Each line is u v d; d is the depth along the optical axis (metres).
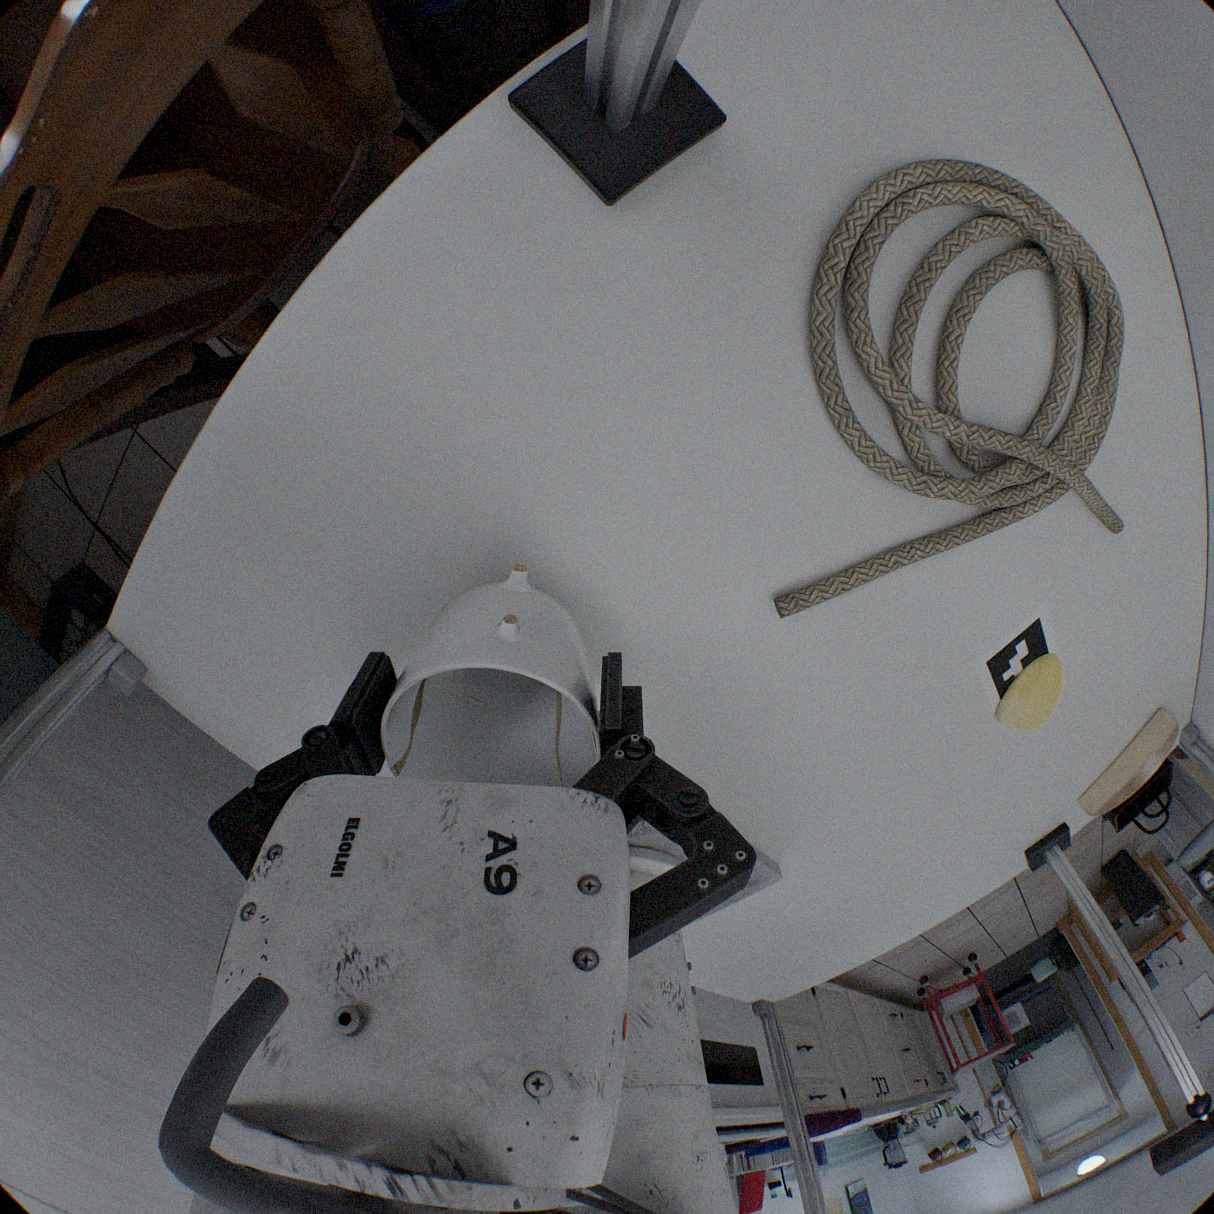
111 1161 0.216
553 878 0.111
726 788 0.339
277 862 0.110
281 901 0.100
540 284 0.189
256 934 0.092
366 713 0.174
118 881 0.474
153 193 0.182
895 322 0.197
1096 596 0.288
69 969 0.344
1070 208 0.166
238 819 0.136
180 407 0.633
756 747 0.321
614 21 0.087
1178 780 1.346
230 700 0.278
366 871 0.108
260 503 0.222
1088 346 0.197
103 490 0.924
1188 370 0.205
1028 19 0.113
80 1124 0.222
